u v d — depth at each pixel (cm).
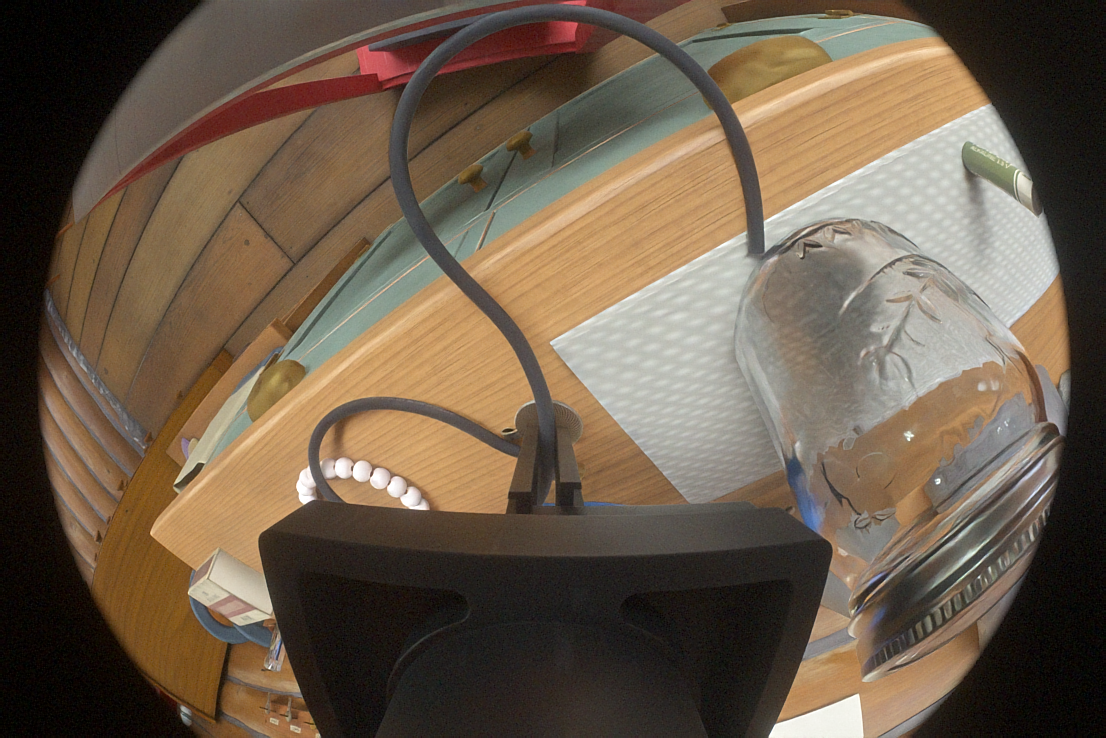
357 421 20.0
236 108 33.5
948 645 20.3
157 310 115.2
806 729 23.7
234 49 13.4
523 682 5.0
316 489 23.5
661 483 22.3
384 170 94.0
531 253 15.0
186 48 12.3
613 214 14.1
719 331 16.5
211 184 91.7
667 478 21.5
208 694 64.4
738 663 8.1
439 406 19.3
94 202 16.7
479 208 37.4
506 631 6.3
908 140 11.3
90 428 123.1
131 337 121.6
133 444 145.8
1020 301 14.2
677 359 17.2
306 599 6.8
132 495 76.8
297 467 22.4
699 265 15.0
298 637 6.6
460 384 18.5
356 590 7.9
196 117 15.7
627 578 6.6
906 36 15.6
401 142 12.1
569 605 6.6
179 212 95.2
